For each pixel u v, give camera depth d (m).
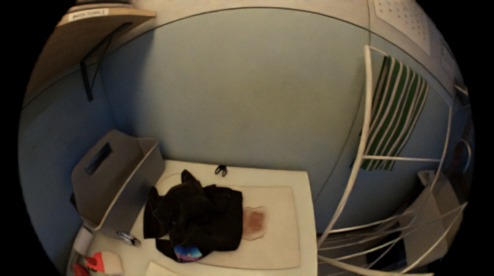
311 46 0.239
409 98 0.183
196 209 0.281
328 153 0.419
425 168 0.368
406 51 0.141
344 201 0.278
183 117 0.405
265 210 0.340
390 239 0.693
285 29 0.224
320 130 0.374
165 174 0.448
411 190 0.502
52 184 0.126
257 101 0.349
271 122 0.382
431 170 0.350
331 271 0.672
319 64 0.263
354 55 0.223
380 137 0.276
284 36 0.236
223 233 0.277
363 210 0.654
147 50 0.269
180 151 0.500
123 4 0.103
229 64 0.296
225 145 0.453
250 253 0.249
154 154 0.390
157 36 0.244
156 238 0.252
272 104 0.349
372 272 0.094
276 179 0.430
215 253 0.246
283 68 0.287
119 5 0.095
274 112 0.362
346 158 0.421
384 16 0.106
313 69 0.274
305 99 0.326
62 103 0.162
